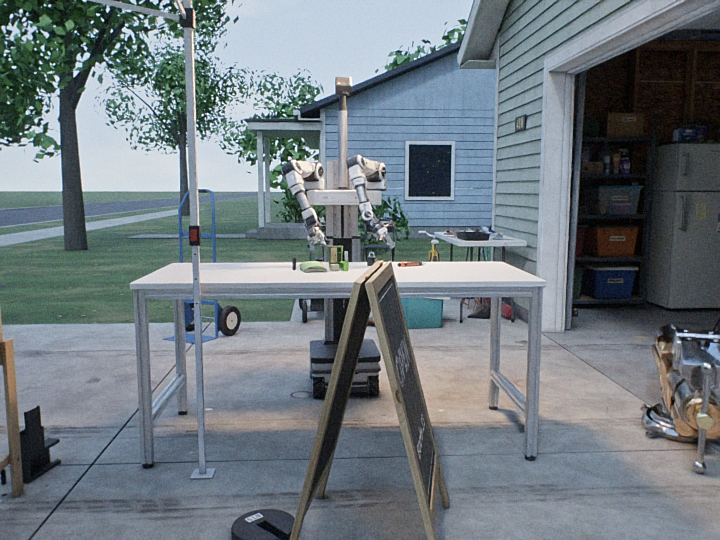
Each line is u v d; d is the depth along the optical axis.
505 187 6.432
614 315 6.108
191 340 5.060
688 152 6.057
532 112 5.574
